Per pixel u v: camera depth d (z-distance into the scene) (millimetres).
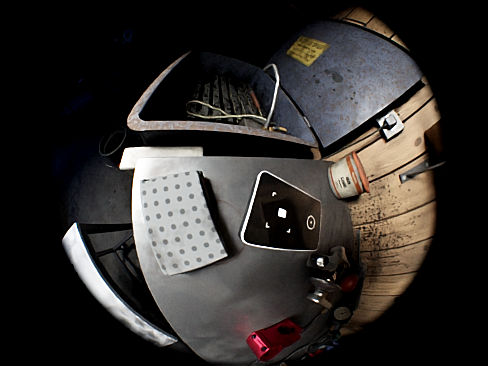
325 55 226
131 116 103
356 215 267
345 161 227
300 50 316
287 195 145
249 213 112
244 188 144
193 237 76
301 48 306
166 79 182
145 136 132
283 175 186
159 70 1320
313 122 354
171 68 195
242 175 151
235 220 121
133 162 116
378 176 202
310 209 155
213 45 776
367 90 149
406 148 94
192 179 98
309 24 192
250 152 285
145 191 71
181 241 70
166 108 252
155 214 69
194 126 150
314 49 253
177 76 268
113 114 637
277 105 485
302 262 127
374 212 200
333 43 167
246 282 87
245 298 74
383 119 149
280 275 105
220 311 54
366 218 225
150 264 55
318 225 149
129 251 375
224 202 125
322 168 274
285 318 61
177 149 163
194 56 393
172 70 198
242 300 71
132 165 114
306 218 144
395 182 138
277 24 431
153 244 56
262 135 208
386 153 170
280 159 201
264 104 582
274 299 82
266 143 258
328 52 208
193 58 403
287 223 126
